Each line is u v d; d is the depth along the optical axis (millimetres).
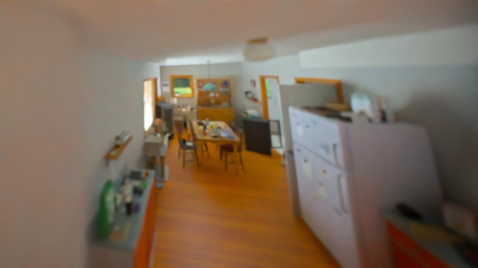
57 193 527
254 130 4168
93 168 1497
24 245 413
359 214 1533
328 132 1739
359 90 2093
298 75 3161
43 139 484
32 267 431
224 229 2182
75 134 629
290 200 2394
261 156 3960
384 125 1562
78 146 643
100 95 1693
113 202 1498
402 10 704
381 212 1456
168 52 2071
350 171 1572
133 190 1813
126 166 2296
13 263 385
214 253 1900
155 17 706
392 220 1380
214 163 3720
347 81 2238
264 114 4539
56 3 538
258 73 4775
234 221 2292
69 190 582
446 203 1309
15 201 396
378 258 1467
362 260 1487
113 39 1155
